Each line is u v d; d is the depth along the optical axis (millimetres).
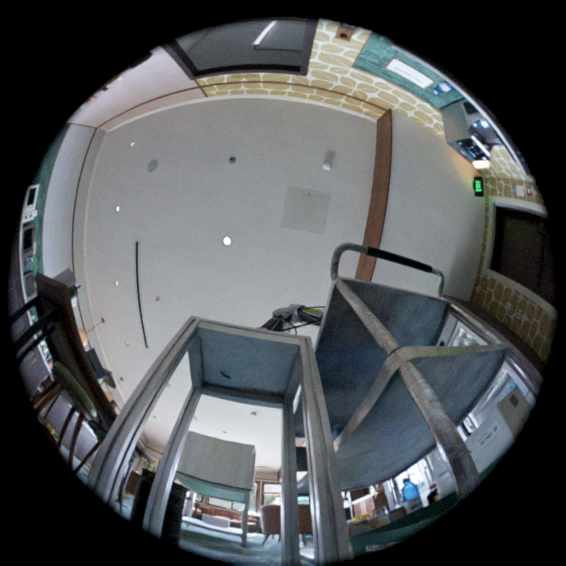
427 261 1907
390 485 1434
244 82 1238
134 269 2369
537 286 673
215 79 1104
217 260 2363
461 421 331
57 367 336
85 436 1200
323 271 2416
